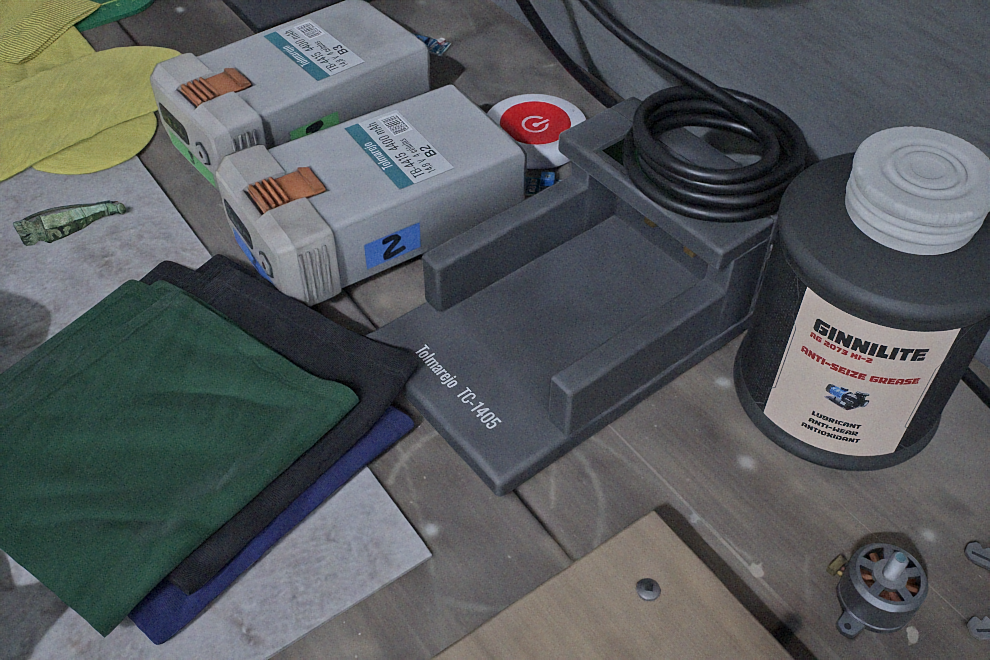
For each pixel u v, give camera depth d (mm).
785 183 396
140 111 567
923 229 332
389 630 362
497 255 445
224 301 456
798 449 407
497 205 492
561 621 345
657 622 345
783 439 410
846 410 381
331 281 454
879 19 424
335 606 365
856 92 452
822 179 374
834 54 453
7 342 452
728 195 391
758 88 503
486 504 397
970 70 399
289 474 386
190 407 411
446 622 364
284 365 426
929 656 355
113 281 478
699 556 382
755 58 495
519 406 410
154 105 572
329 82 515
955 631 361
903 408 376
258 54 532
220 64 525
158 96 522
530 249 459
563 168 540
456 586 373
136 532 366
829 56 456
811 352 371
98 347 436
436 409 409
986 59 391
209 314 446
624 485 404
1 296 472
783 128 419
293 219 439
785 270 368
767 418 414
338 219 442
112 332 445
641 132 400
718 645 339
